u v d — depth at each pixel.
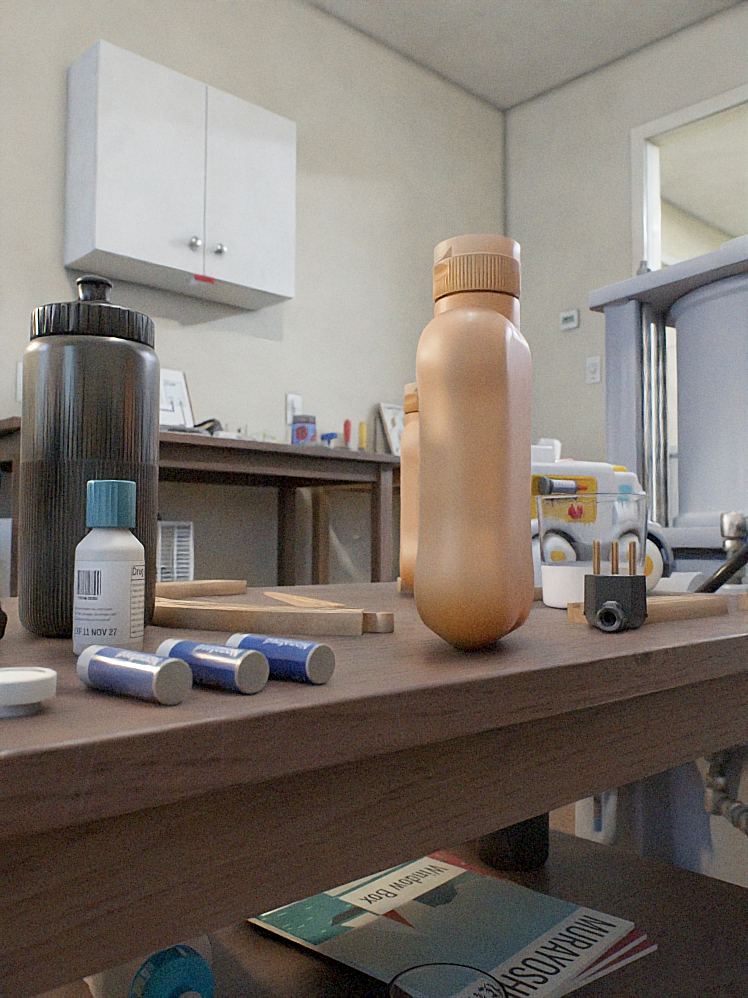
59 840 0.251
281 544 3.011
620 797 1.206
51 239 2.560
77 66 2.557
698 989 0.610
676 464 2.544
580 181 3.769
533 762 0.407
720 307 1.134
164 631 0.476
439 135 3.770
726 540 1.037
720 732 0.540
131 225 2.498
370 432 3.427
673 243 5.204
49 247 2.555
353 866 0.328
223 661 0.286
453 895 0.738
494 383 0.390
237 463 2.300
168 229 2.581
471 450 0.388
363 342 3.417
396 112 3.589
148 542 0.465
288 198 2.900
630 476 0.840
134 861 0.267
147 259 2.530
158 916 0.272
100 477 0.443
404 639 0.444
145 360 0.463
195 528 2.865
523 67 3.716
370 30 3.453
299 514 3.168
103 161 2.445
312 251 3.252
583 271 3.740
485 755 0.384
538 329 3.908
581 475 0.814
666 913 0.735
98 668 0.283
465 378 0.387
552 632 0.483
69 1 2.622
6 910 0.240
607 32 3.457
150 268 2.592
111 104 2.468
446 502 0.390
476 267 0.408
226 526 2.948
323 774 0.320
